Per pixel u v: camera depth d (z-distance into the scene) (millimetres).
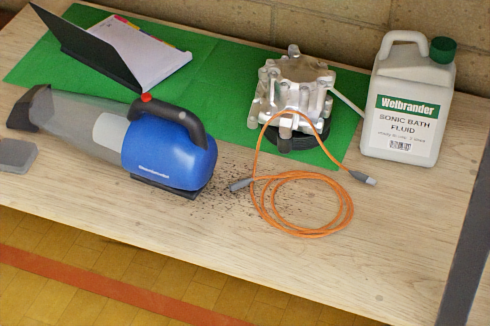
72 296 1589
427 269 1334
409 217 1411
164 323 1552
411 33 1373
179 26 1776
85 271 1630
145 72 1636
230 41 1742
